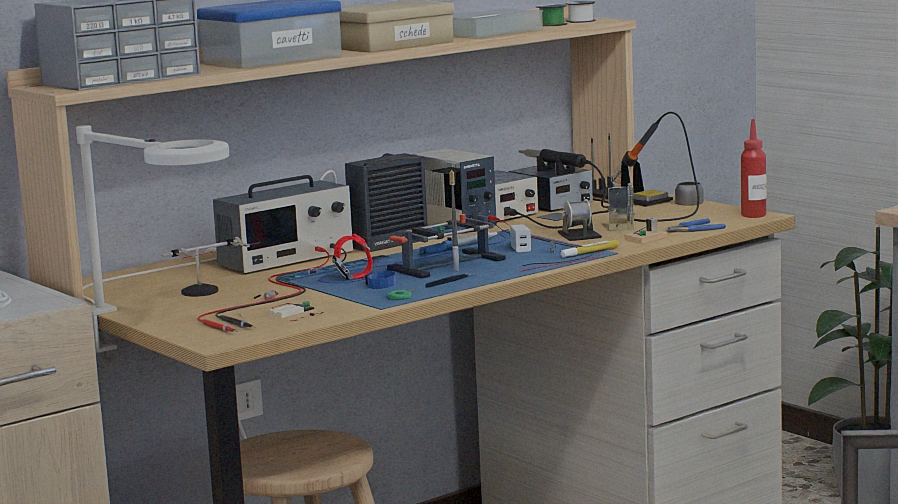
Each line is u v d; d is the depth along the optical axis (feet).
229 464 9.600
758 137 14.897
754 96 14.827
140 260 11.482
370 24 11.550
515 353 12.561
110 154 11.236
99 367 11.414
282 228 11.131
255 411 12.174
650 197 12.533
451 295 10.291
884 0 13.620
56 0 10.853
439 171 12.109
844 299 14.460
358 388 12.728
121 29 10.438
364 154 12.452
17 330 9.546
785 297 14.970
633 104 13.982
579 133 13.481
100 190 11.230
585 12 12.904
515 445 12.748
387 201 11.515
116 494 11.632
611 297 11.646
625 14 13.785
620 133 13.120
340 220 11.400
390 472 13.025
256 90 11.829
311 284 10.676
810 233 14.626
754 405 12.136
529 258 11.083
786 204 14.779
